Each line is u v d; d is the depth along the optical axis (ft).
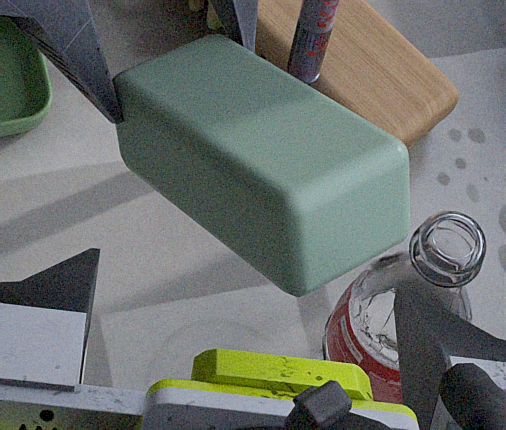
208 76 1.246
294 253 1.097
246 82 1.230
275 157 1.119
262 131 1.156
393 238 1.162
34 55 2.014
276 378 0.804
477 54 2.151
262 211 1.098
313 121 1.162
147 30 2.101
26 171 1.966
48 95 1.960
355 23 1.984
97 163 1.985
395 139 1.131
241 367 0.809
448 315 1.055
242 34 1.303
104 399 0.831
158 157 1.236
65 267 1.031
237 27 1.302
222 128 1.166
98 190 1.965
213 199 1.171
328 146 1.126
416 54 1.974
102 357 1.849
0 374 0.829
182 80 1.244
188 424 0.782
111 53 2.074
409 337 1.065
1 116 1.988
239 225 1.148
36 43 1.250
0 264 1.895
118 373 1.841
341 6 1.995
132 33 2.095
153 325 1.879
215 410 0.778
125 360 1.851
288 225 1.081
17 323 0.885
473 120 2.093
